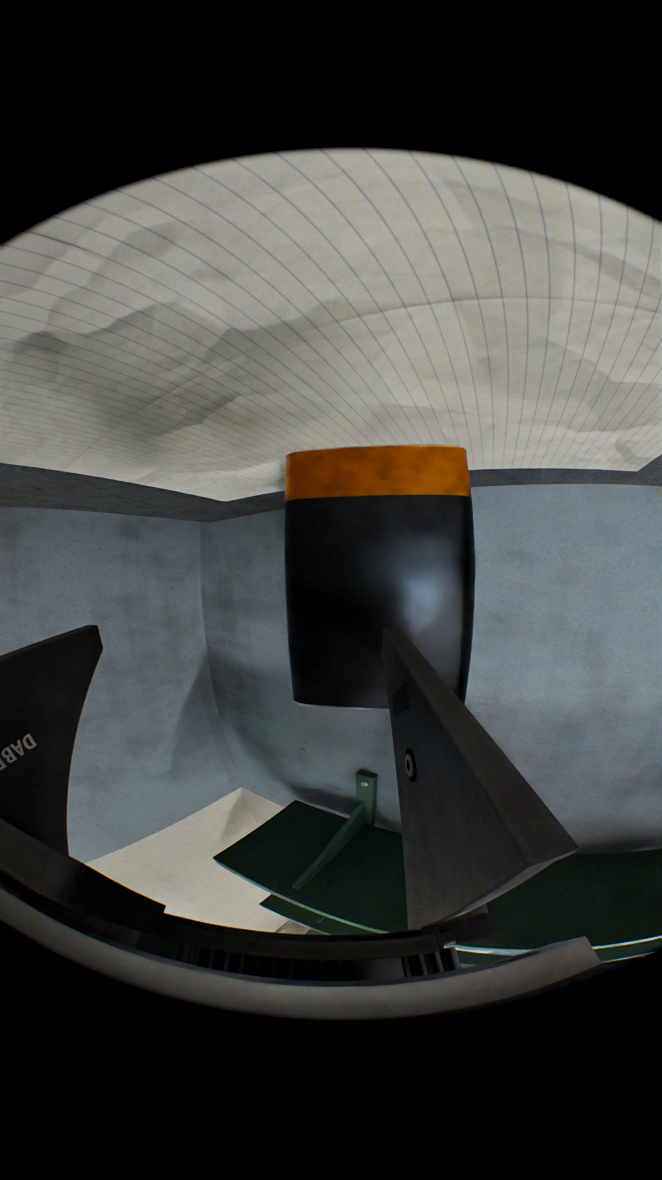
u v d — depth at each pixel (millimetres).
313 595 168
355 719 320
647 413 73
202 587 431
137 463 153
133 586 337
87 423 89
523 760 231
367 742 315
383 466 157
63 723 52
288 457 167
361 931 162
